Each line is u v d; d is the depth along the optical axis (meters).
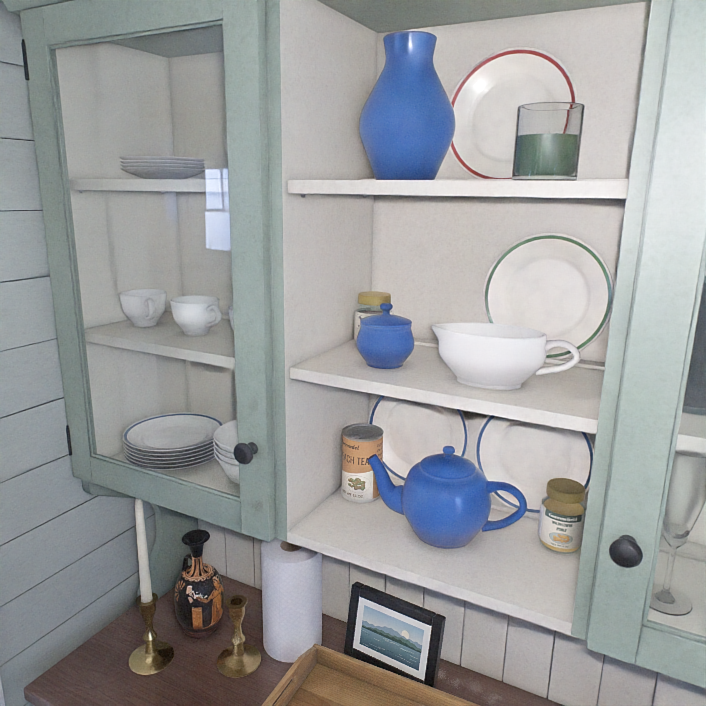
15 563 1.151
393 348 0.872
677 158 0.585
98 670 1.194
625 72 0.852
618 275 0.650
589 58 0.869
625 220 0.635
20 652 1.188
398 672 1.175
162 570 1.403
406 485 0.933
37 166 1.083
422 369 0.899
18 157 1.050
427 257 1.053
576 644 1.087
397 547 0.924
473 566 0.880
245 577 1.456
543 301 0.962
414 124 0.790
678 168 0.586
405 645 1.170
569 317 0.945
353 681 1.164
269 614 1.210
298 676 1.139
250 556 1.432
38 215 1.098
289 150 0.828
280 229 0.840
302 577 1.175
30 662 1.210
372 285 1.115
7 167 1.036
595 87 0.874
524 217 0.961
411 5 0.854
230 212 0.851
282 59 0.787
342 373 0.874
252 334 0.881
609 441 0.693
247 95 0.796
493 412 0.765
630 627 0.711
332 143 0.925
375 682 1.153
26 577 1.176
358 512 1.023
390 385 0.827
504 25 0.913
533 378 0.862
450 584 0.839
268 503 0.942
